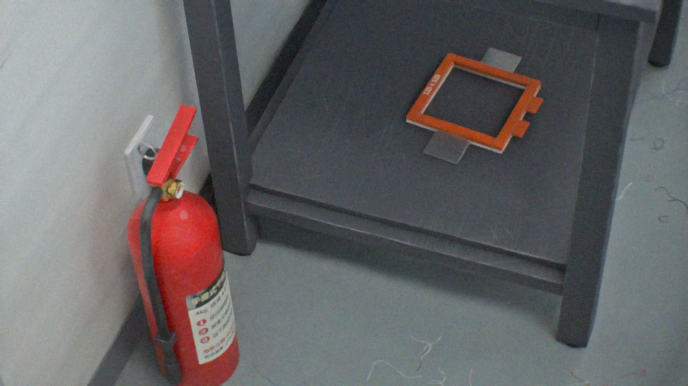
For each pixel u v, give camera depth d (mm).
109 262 1956
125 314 2058
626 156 2304
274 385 2047
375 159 2130
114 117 1858
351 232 2061
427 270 2173
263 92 2409
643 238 2177
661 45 2405
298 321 2127
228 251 2239
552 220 2010
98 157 1840
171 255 1807
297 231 2256
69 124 1736
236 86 1967
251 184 2120
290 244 2238
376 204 2065
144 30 1884
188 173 2168
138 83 1907
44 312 1794
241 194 2101
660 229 2186
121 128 1888
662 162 2287
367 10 2381
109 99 1830
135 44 1867
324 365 2064
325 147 2158
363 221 2063
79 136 1771
